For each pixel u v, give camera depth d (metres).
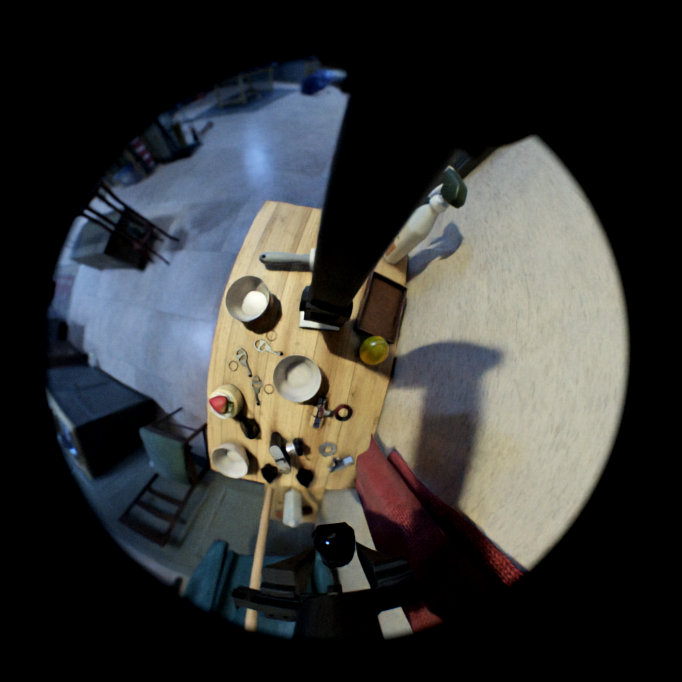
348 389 0.370
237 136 0.782
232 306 0.286
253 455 0.327
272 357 0.333
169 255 0.833
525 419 0.092
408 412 0.313
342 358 0.365
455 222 0.228
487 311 0.171
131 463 0.429
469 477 0.132
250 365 0.324
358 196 0.056
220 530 0.440
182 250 0.866
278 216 0.318
